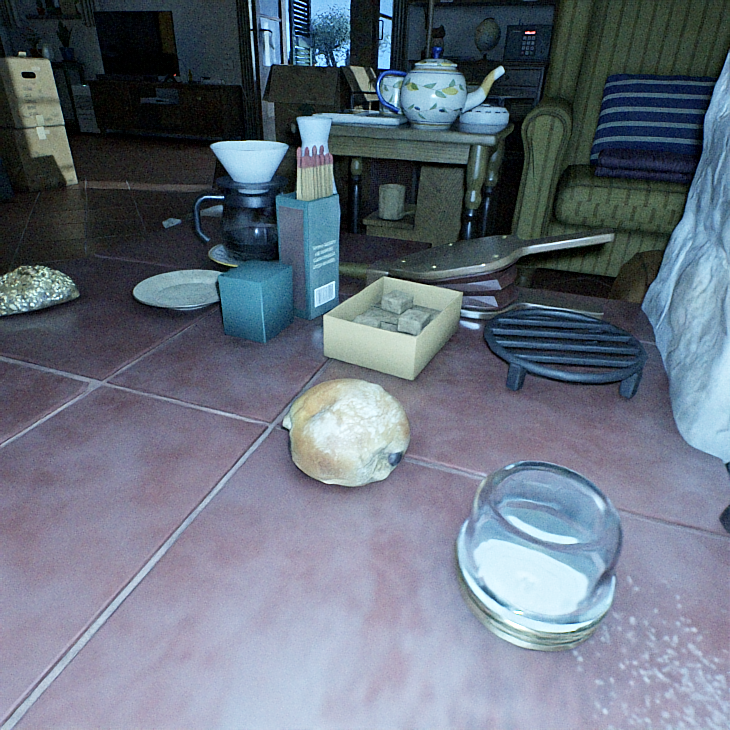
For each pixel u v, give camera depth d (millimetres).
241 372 540
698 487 404
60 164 3181
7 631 285
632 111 1555
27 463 407
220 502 376
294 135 2559
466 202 1068
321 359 570
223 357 568
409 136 1027
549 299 715
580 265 1486
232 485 392
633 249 1420
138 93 5437
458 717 253
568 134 1329
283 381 527
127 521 357
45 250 2081
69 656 277
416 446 439
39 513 362
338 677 268
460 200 1654
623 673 274
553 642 276
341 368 554
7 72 2779
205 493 384
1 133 2912
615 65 1636
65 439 435
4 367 536
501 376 549
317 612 301
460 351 597
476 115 1177
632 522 369
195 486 390
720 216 504
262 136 5281
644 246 1407
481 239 762
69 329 619
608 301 748
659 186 1339
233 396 499
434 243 1748
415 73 997
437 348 586
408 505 378
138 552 335
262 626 292
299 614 299
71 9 5816
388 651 281
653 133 1532
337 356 568
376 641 286
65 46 5661
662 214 1328
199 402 489
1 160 3005
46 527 351
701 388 449
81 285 747
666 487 403
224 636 286
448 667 274
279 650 280
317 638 287
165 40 5153
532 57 4113
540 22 4266
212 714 251
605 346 539
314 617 298
